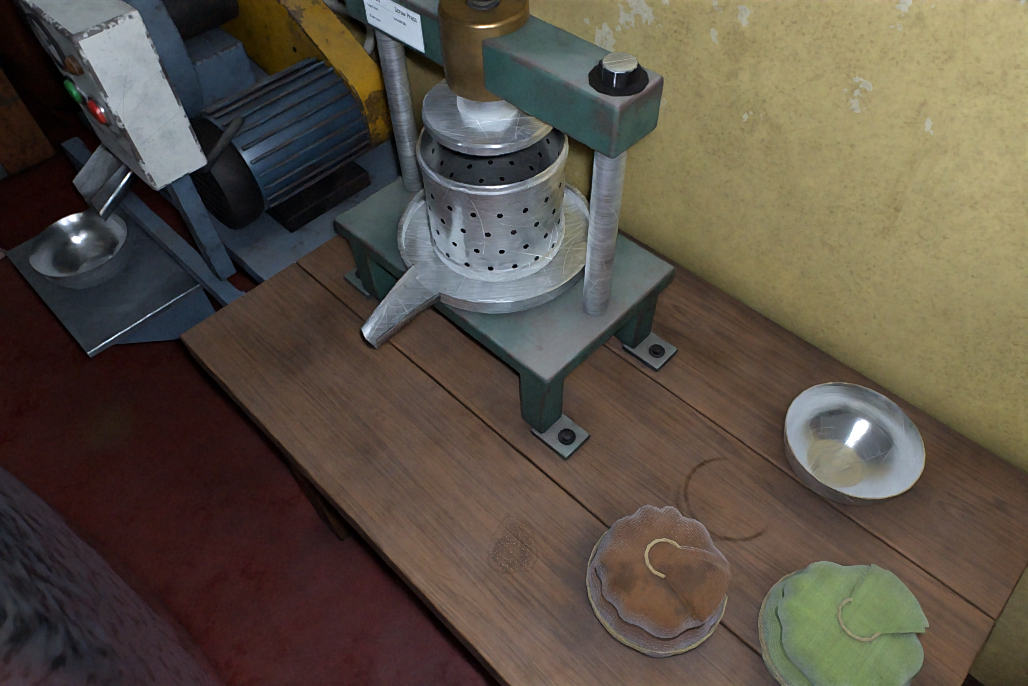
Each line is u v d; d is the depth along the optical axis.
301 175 1.113
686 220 0.933
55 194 2.009
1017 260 0.655
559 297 0.776
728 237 0.897
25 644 0.614
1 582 0.614
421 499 0.780
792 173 0.773
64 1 0.789
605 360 0.889
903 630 0.585
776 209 0.817
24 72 2.018
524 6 0.598
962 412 0.800
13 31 1.915
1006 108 0.587
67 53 0.791
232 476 1.450
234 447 1.491
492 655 0.679
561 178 0.724
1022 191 0.616
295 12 1.112
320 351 0.909
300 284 0.981
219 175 1.016
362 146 1.162
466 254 0.752
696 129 0.831
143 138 0.855
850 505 0.763
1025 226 0.632
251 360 0.903
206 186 1.065
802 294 0.866
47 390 1.594
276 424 0.844
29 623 0.624
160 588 1.313
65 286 1.265
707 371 0.874
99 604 0.834
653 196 0.950
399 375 0.883
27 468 1.474
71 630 0.692
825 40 0.660
